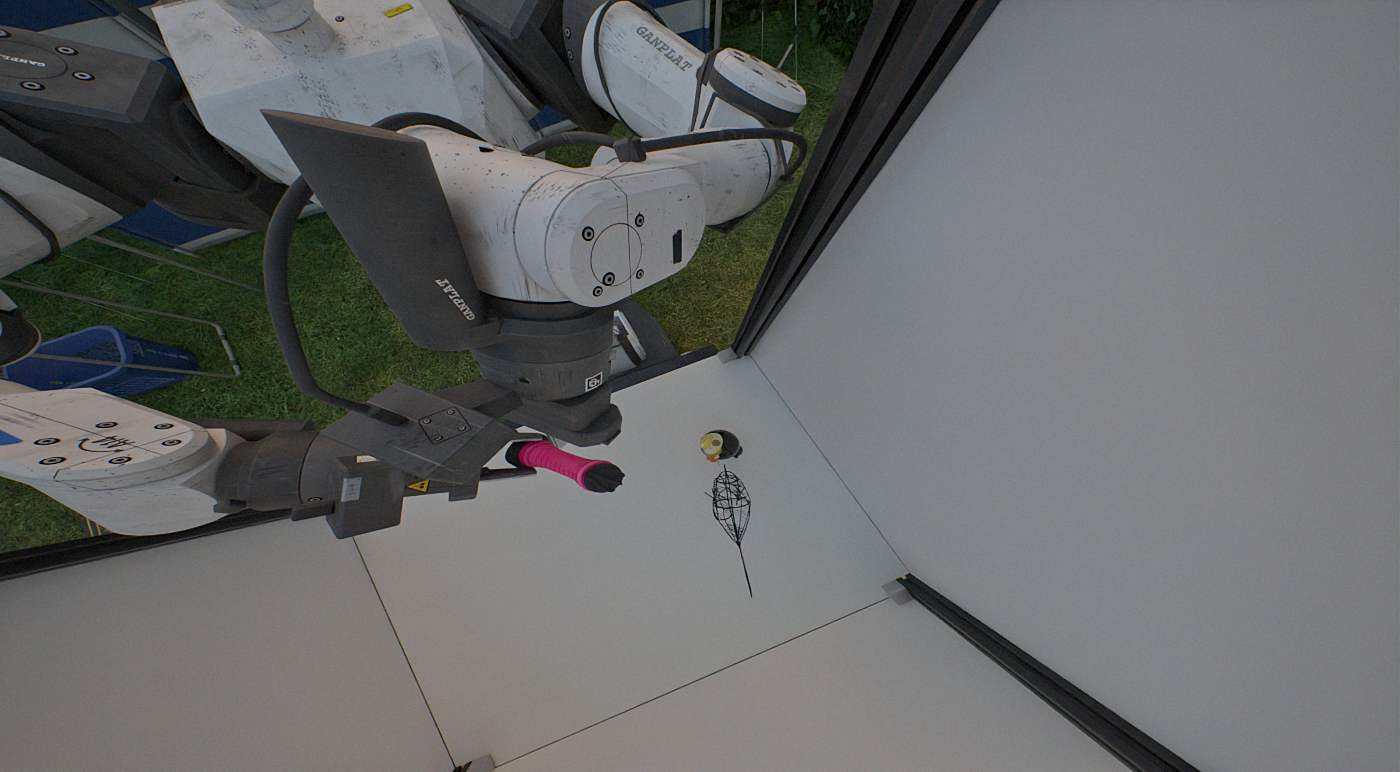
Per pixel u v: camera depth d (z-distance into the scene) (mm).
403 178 93
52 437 186
